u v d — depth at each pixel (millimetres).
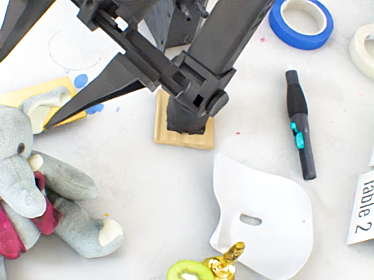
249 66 1014
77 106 446
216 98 801
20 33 466
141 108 930
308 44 1046
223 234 847
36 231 741
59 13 986
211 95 797
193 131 900
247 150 933
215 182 857
